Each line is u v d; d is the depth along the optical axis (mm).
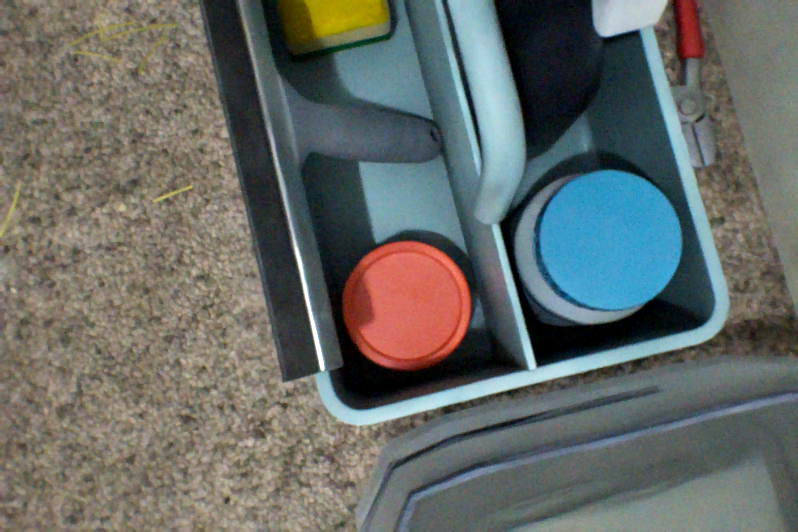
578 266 369
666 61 522
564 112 402
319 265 374
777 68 460
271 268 352
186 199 506
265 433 491
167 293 499
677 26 516
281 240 362
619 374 499
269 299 346
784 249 501
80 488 486
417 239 503
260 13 386
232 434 491
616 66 442
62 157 507
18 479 485
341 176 506
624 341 412
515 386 378
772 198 500
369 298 454
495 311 439
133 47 516
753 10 470
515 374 379
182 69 515
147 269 501
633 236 371
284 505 487
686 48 508
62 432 489
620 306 368
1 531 482
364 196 505
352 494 488
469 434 402
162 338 496
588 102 404
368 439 492
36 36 516
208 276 501
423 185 507
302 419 492
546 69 372
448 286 455
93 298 498
